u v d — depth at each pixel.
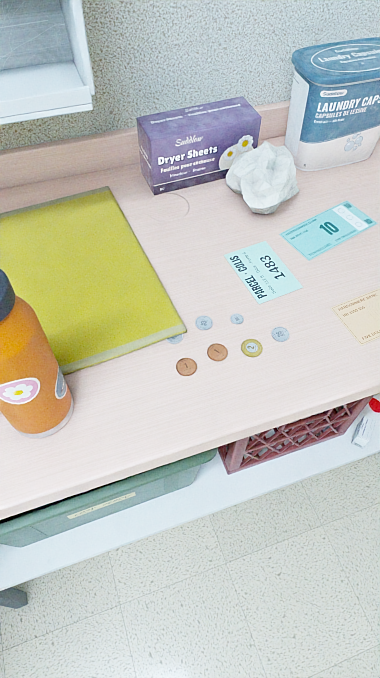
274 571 1.235
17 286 0.624
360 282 0.646
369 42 0.724
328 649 1.136
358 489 1.367
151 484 0.930
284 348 0.578
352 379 0.554
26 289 0.621
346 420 1.070
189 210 0.729
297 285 0.639
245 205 0.739
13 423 0.474
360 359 0.571
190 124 0.694
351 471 1.398
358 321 0.604
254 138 0.736
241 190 0.691
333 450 1.145
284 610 1.183
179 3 0.638
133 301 0.612
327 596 1.203
